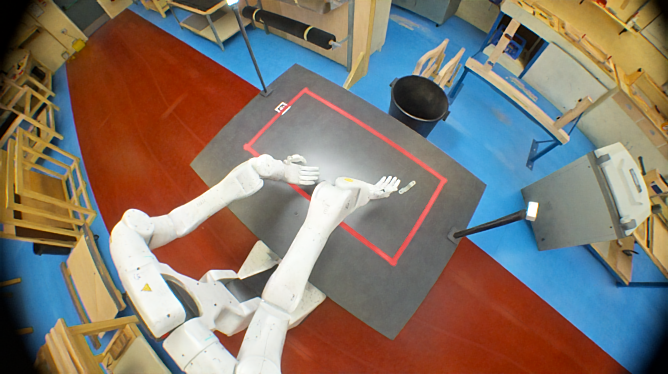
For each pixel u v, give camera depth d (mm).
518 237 1699
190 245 1675
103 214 1729
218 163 1055
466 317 1484
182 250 1655
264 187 1014
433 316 1504
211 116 2123
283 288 535
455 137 2040
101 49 2977
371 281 879
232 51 2489
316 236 591
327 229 608
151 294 271
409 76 1502
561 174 1243
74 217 1644
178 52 2581
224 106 2163
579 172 1074
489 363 1315
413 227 955
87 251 1449
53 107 2218
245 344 382
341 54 2178
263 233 944
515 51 2387
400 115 1455
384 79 2272
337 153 1072
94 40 3224
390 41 2517
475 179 1032
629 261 1334
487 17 2533
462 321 1474
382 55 2412
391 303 846
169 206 1788
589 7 1373
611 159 854
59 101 2485
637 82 1416
